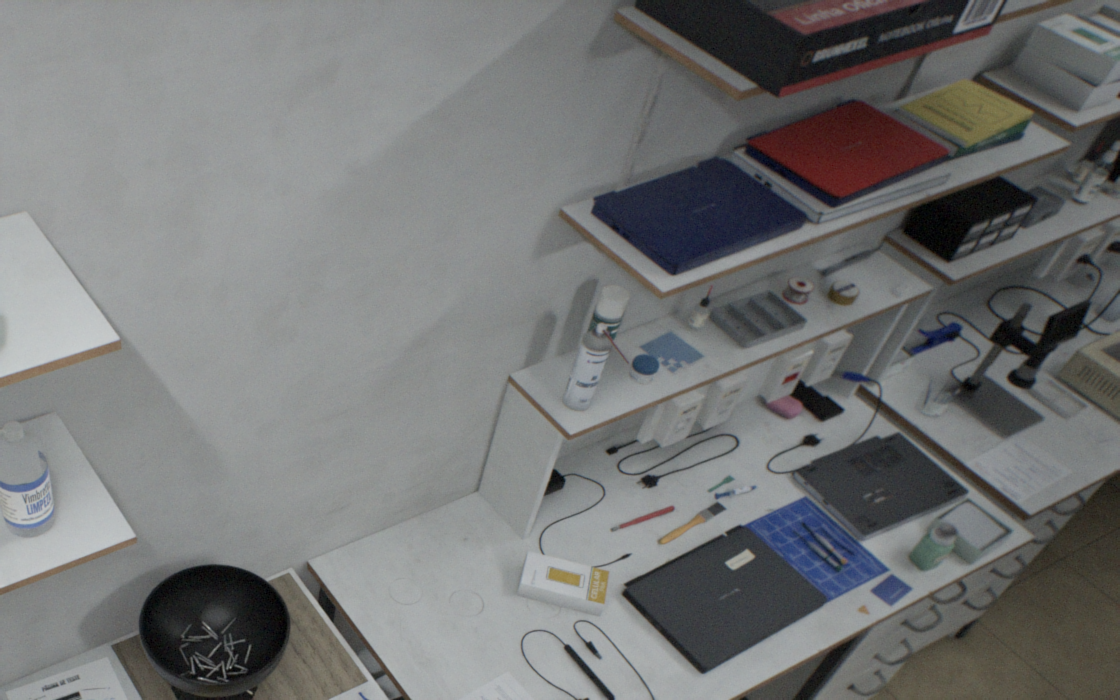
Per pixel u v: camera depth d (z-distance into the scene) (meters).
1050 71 2.208
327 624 2.259
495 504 2.459
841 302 2.403
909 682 3.185
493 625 2.272
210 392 1.842
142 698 2.134
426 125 1.657
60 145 1.386
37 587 1.984
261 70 1.450
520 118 1.742
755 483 2.549
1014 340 2.616
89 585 2.054
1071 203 2.689
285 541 2.270
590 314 2.226
